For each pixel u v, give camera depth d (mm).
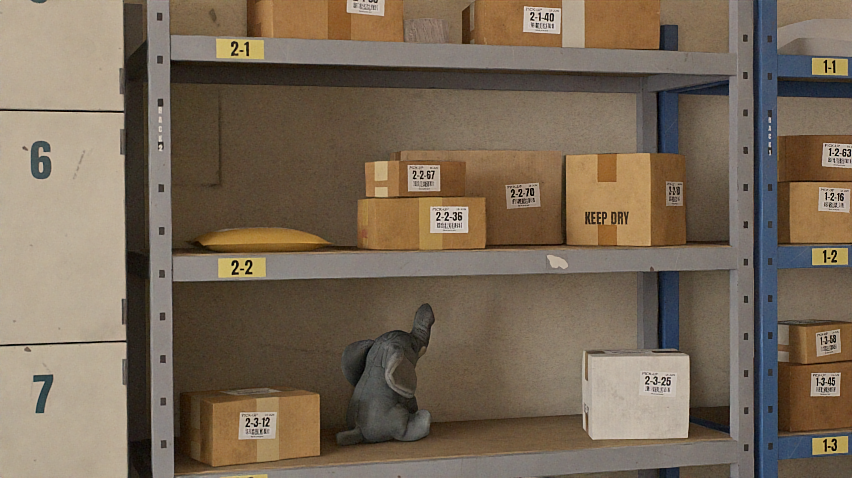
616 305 3212
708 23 3275
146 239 2878
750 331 2792
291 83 2928
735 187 2786
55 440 2376
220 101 2921
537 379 3153
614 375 2785
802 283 3364
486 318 3113
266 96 2951
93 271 2392
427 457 2609
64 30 2371
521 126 3132
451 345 3088
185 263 2443
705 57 2754
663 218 2810
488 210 2876
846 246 2861
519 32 2705
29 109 2365
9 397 2352
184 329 2905
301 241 2534
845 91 3348
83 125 2383
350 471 2541
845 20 2926
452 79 3039
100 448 2400
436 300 3076
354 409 2761
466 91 3090
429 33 2889
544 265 2654
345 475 2538
